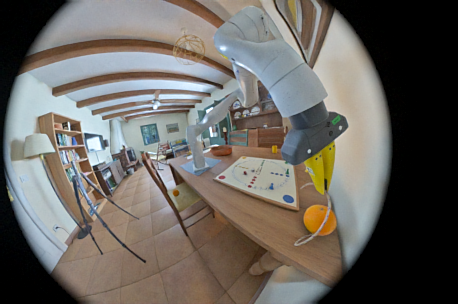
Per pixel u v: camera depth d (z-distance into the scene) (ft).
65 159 1.562
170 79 5.045
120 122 10.721
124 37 1.349
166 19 1.277
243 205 0.775
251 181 1.084
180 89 7.635
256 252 1.073
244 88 0.713
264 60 0.207
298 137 0.234
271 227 0.420
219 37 0.241
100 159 5.399
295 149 0.242
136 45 1.773
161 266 1.044
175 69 4.578
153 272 0.849
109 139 8.003
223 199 0.957
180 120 16.922
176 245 1.718
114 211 2.959
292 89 0.183
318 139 0.173
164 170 8.623
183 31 1.926
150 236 1.979
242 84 0.659
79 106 2.834
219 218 2.560
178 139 16.956
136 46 1.805
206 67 4.902
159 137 14.945
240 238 1.622
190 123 16.875
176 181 3.714
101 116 6.431
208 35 2.294
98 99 3.705
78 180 0.919
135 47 1.828
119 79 3.122
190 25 1.713
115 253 1.038
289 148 0.281
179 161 2.990
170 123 15.797
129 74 3.374
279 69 0.184
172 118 15.940
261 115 5.729
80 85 1.776
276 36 1.026
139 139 12.808
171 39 2.262
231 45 0.244
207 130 12.182
